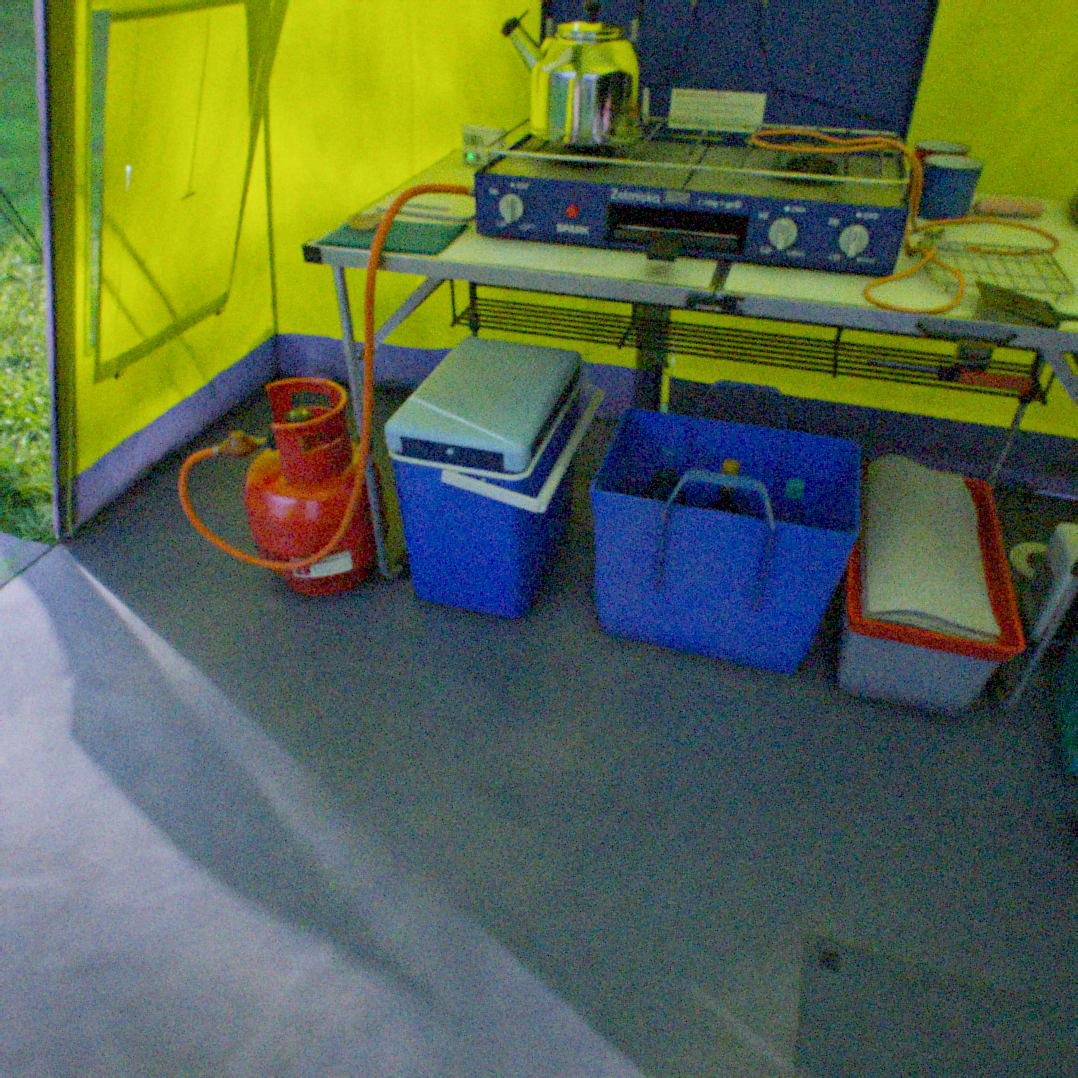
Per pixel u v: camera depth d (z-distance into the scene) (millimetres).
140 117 1233
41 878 1167
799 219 1080
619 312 1981
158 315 1575
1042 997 1042
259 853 1198
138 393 1750
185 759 1328
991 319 989
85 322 1453
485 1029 1012
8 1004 1035
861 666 1380
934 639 1266
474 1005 1034
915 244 1186
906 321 1012
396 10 1441
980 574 1392
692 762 1324
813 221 1076
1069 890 1154
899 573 1343
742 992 1046
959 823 1237
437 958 1080
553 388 1486
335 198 1799
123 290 1432
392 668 1485
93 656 1508
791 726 1382
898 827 1232
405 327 2127
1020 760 1328
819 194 1116
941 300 1037
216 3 1243
